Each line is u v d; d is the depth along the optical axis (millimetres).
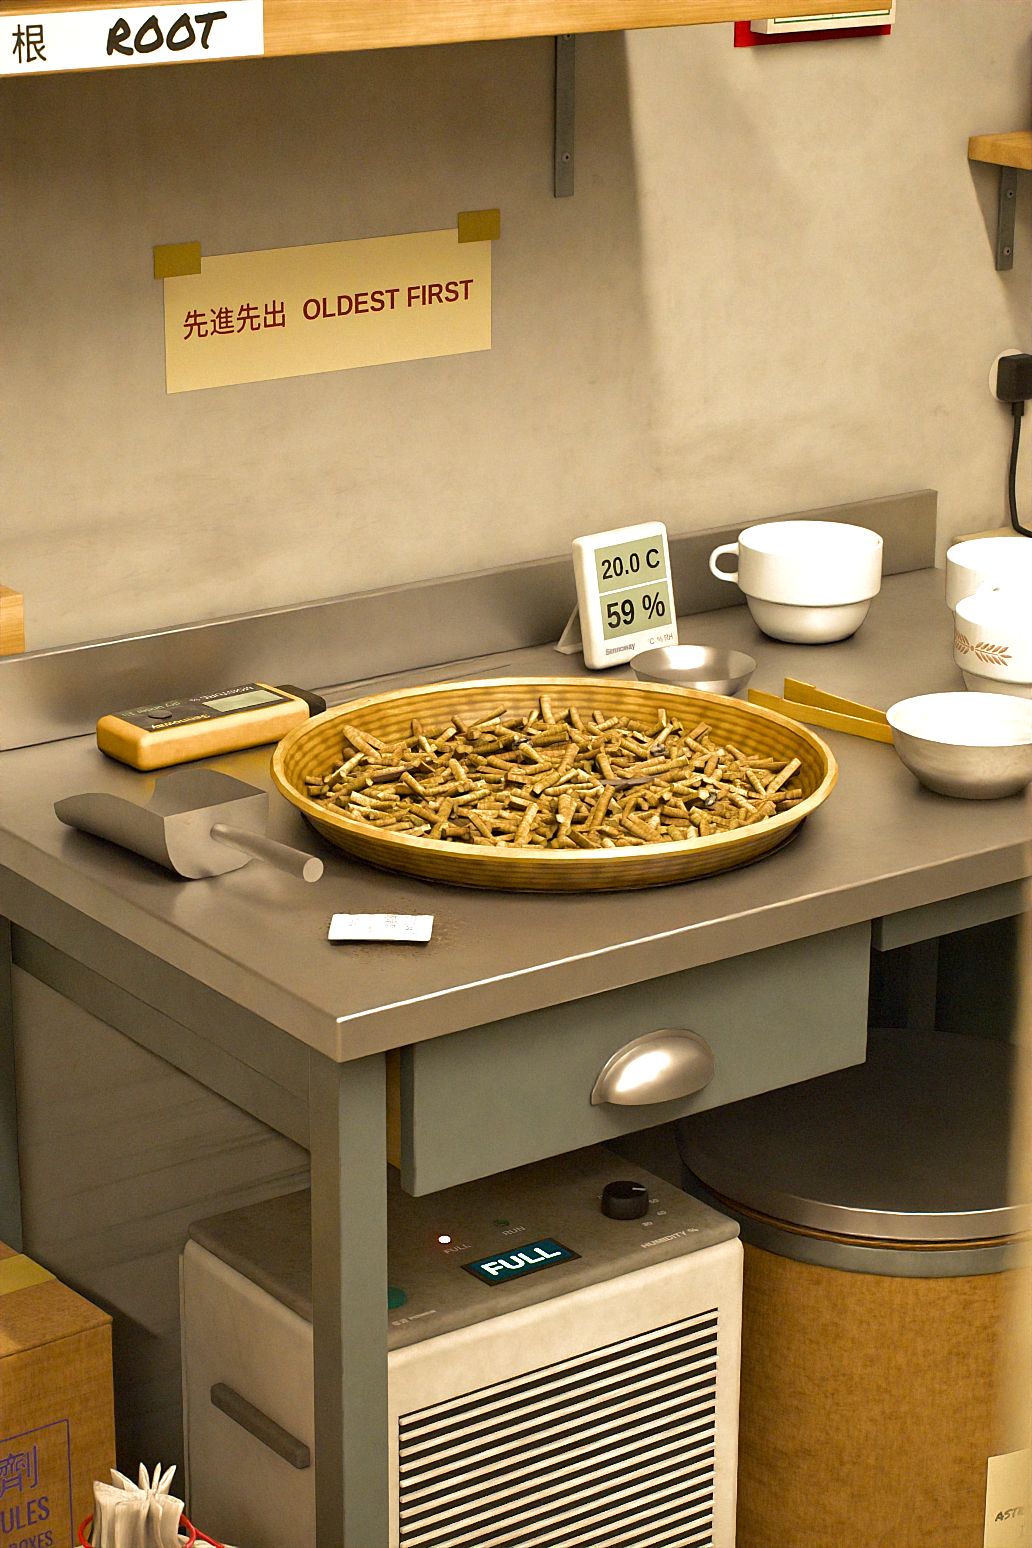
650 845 2297
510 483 2843
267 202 2637
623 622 2812
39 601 2610
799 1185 2689
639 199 2846
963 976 3251
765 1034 2368
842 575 2847
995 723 2587
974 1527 2741
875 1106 2833
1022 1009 3192
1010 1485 255
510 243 2781
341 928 2239
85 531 2618
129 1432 2865
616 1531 2534
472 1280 2443
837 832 2443
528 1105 2257
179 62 2183
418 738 2593
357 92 2659
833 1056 2412
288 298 2669
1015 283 3121
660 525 2835
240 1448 2514
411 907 2296
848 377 3032
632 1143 3117
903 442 3090
